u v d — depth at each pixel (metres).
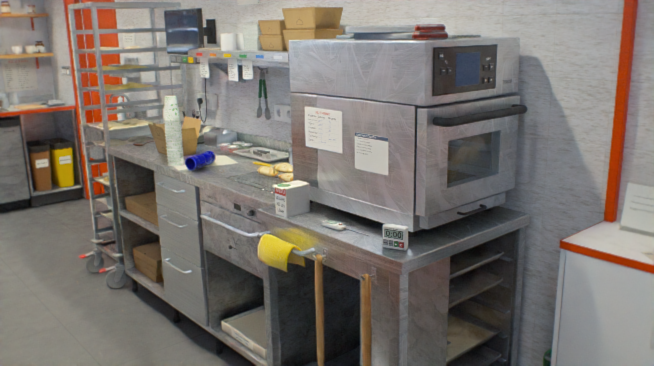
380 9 2.524
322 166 2.149
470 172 2.162
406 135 1.820
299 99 2.182
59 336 3.186
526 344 2.262
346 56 1.957
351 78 1.958
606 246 1.705
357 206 2.045
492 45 1.905
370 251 1.808
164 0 3.935
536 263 2.169
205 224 2.768
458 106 1.836
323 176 2.155
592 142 1.934
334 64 2.007
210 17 3.543
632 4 1.738
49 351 3.036
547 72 2.009
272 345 2.346
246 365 2.886
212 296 2.908
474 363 2.240
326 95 2.095
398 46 1.782
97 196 3.944
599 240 1.753
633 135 1.831
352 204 2.062
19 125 5.307
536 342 2.227
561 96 1.986
